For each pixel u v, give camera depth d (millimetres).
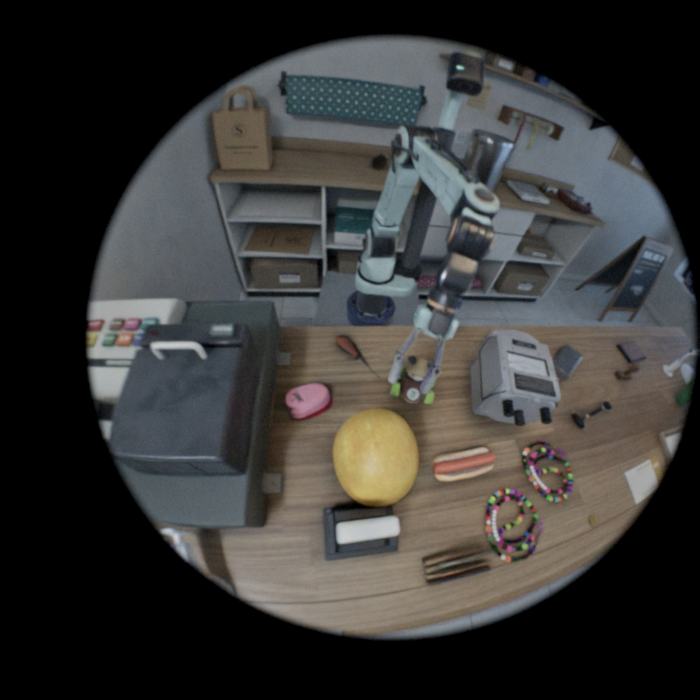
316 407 503
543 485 493
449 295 324
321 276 1980
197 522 293
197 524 292
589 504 486
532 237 2048
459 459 481
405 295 794
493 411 521
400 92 1225
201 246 1164
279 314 1825
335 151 1535
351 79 1163
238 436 332
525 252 1953
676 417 670
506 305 2314
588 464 543
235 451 317
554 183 1870
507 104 1428
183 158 910
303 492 432
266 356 479
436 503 455
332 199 1775
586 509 478
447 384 617
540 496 487
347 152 1551
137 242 706
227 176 1156
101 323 384
